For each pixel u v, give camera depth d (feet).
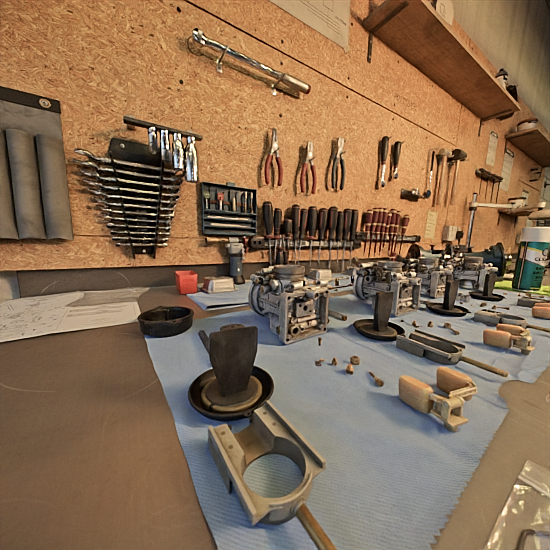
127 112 1.750
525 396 0.710
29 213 1.471
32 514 0.380
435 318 1.417
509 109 4.477
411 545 0.351
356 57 2.849
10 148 1.412
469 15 4.271
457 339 1.114
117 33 1.657
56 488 0.419
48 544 0.344
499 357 0.942
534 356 0.965
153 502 0.401
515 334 1.085
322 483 0.438
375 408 0.639
